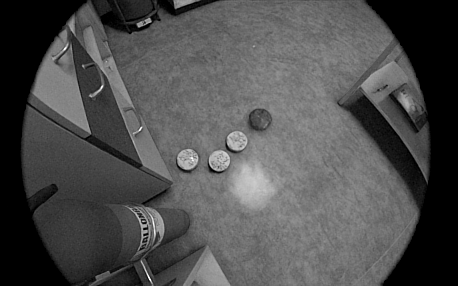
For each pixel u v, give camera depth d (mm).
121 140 486
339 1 1602
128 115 722
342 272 839
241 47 1333
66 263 196
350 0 1634
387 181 992
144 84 1227
